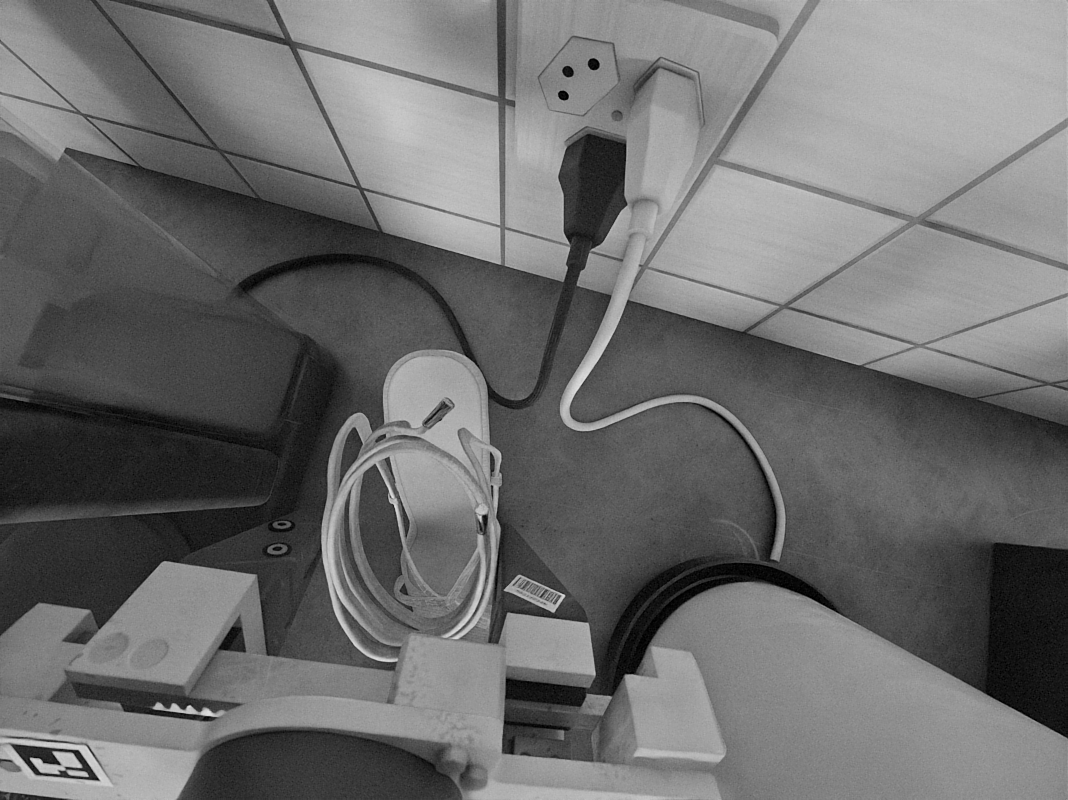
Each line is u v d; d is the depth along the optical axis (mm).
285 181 309
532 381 330
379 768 74
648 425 330
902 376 348
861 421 342
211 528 258
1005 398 337
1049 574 289
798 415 339
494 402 325
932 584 320
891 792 126
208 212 339
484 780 81
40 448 125
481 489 148
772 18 139
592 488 318
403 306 335
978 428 348
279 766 71
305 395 276
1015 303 234
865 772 135
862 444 338
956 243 206
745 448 331
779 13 137
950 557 325
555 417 326
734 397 339
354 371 322
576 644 112
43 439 125
